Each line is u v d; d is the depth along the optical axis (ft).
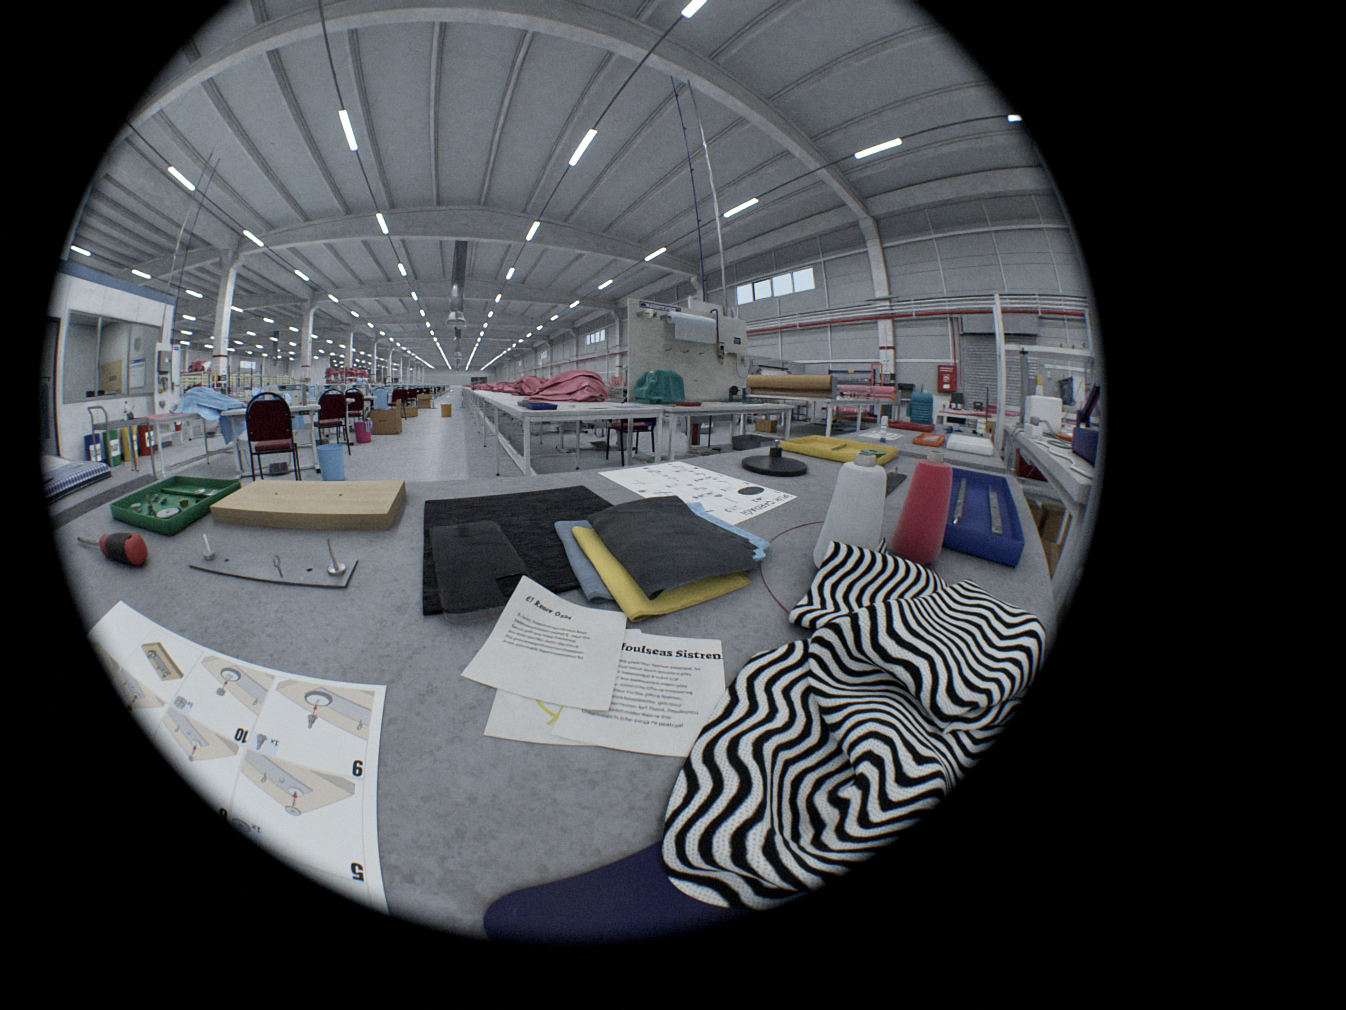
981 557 0.381
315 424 11.682
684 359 9.923
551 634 0.598
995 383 10.208
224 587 0.442
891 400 14.891
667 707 0.384
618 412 6.467
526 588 0.687
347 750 0.214
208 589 0.396
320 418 11.211
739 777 0.177
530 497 1.483
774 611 0.598
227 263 22.086
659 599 0.704
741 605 0.650
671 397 8.518
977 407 8.064
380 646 0.484
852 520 0.622
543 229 37.983
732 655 0.488
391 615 0.594
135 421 2.882
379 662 0.439
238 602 0.423
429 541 0.979
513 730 0.342
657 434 6.906
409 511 1.246
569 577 0.822
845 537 0.629
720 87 11.341
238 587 0.474
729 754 0.233
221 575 0.479
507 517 1.236
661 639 0.570
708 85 11.308
